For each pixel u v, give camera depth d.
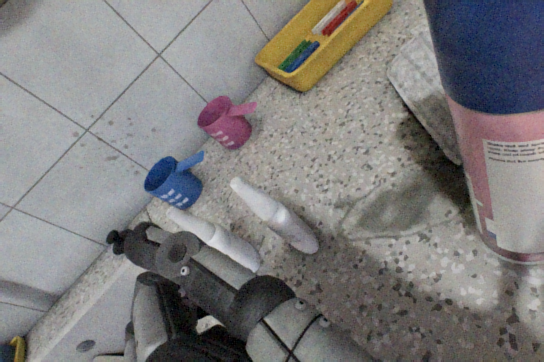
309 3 0.520
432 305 0.237
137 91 0.459
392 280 0.262
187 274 0.100
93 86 0.427
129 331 0.123
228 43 0.498
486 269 0.231
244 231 0.384
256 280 0.092
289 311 0.082
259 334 0.079
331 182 0.352
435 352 0.221
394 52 0.411
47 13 0.371
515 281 0.218
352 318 0.263
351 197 0.327
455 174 0.281
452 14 0.095
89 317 0.475
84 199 0.486
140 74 0.451
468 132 0.137
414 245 0.267
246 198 0.257
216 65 0.503
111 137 0.468
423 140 0.317
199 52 0.481
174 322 0.094
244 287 0.091
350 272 0.285
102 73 0.426
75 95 0.421
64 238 0.496
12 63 0.374
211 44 0.485
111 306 0.487
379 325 0.249
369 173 0.331
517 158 0.132
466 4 0.089
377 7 0.446
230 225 0.404
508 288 0.218
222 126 0.449
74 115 0.430
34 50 0.379
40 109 0.408
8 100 0.387
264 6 0.502
